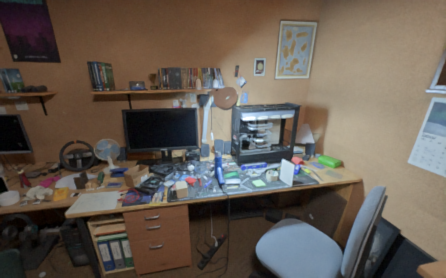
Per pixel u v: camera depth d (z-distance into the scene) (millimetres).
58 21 1529
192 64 1826
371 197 858
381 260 1381
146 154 2044
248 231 1964
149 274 1550
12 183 1516
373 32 1389
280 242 1284
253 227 2014
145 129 1584
